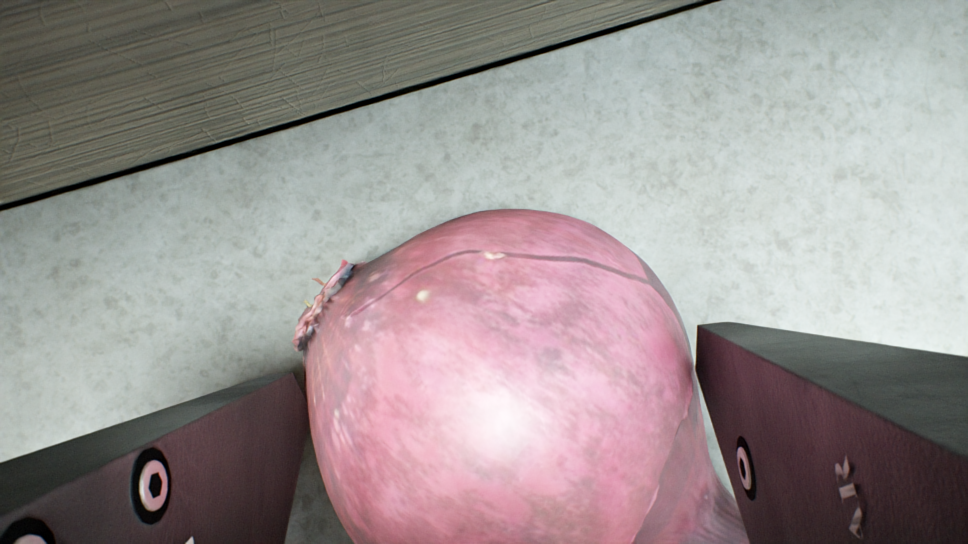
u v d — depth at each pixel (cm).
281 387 12.6
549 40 19.0
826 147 19.4
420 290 11.9
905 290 18.9
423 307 11.6
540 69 19.4
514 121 19.1
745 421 10.0
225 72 15.4
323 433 12.5
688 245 18.8
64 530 6.9
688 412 12.5
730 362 10.5
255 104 17.1
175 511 8.8
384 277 12.7
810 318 18.7
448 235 12.8
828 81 19.7
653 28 19.7
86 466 7.6
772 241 18.9
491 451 10.7
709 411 12.4
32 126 15.0
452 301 11.5
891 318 18.8
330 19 14.7
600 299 11.8
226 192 18.4
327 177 18.6
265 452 11.6
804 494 7.9
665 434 11.8
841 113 19.6
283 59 15.6
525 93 19.2
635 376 11.5
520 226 12.8
